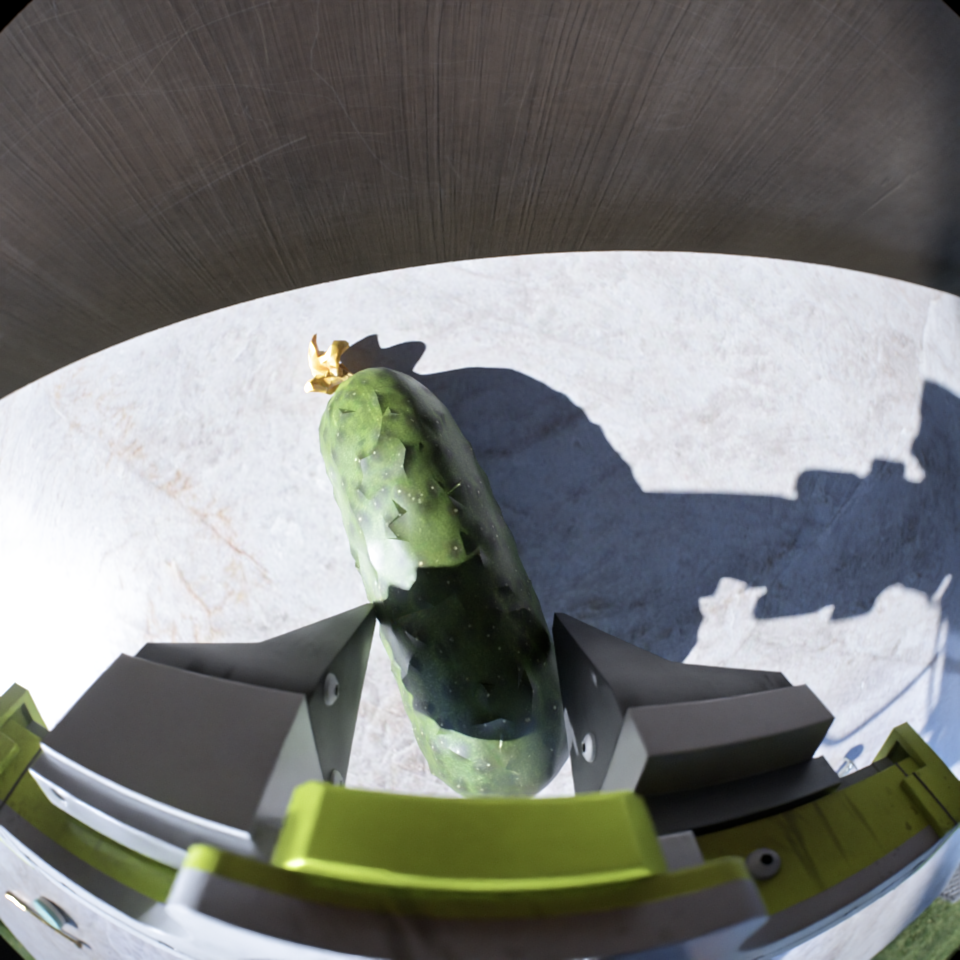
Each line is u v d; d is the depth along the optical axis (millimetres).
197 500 163
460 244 275
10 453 154
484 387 176
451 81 141
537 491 174
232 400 168
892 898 168
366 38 109
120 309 236
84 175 117
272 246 233
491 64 133
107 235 164
